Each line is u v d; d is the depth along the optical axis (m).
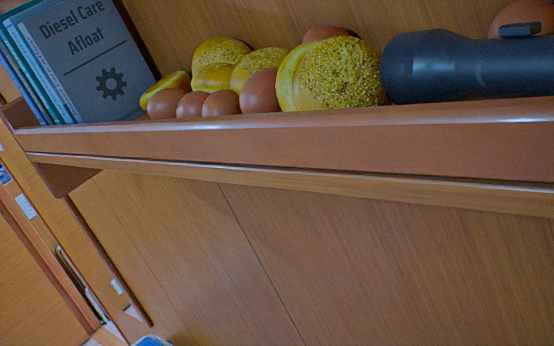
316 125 0.374
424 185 0.334
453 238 0.611
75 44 0.774
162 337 1.881
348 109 0.360
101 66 0.797
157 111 0.672
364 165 0.362
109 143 0.664
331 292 0.874
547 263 0.539
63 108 0.813
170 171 0.585
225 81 0.586
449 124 0.295
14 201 2.905
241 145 0.455
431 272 0.671
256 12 0.626
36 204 2.088
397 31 0.507
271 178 0.452
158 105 0.670
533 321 0.597
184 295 1.431
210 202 0.999
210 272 1.202
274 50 0.561
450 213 0.592
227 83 0.586
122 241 1.550
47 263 3.007
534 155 0.270
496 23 0.396
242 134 0.444
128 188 1.264
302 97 0.412
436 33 0.385
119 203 1.373
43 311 2.975
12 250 2.872
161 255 1.375
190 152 0.527
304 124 0.383
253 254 0.997
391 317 0.793
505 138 0.276
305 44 0.448
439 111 0.301
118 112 0.814
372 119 0.336
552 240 0.519
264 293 1.062
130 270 1.670
